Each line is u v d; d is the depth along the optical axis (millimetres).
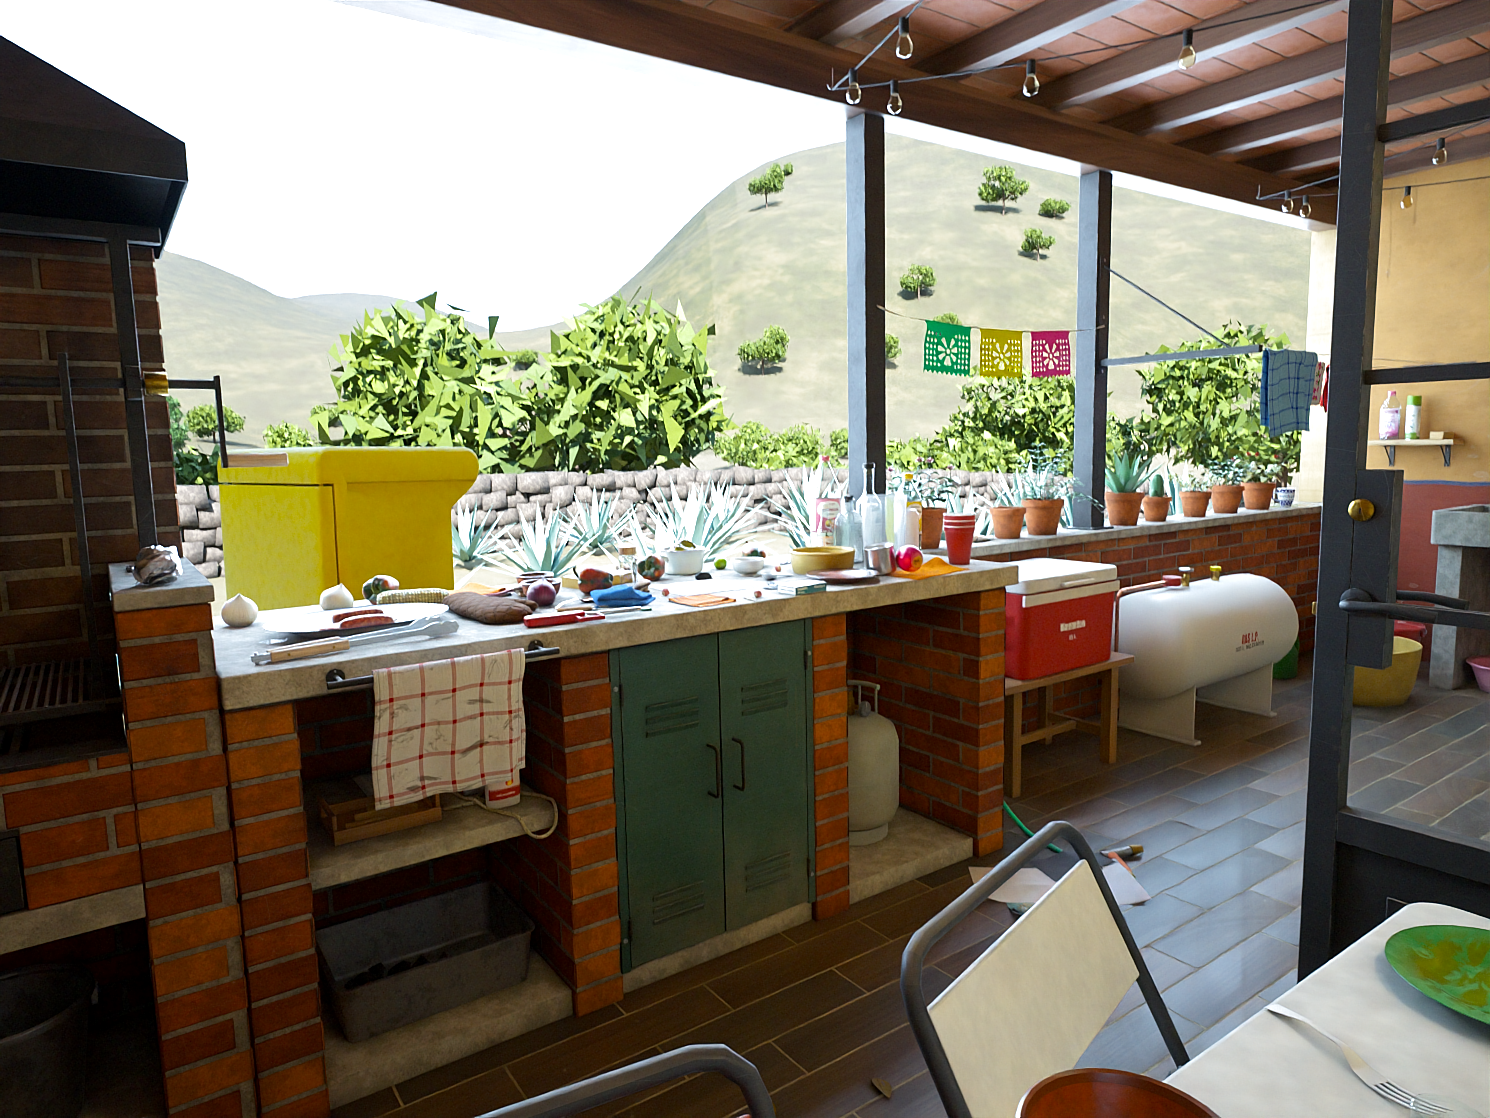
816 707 2432
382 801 1707
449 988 2035
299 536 3430
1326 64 3465
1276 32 3102
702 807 2255
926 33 3279
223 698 1614
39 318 1866
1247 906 2533
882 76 3253
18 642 1892
